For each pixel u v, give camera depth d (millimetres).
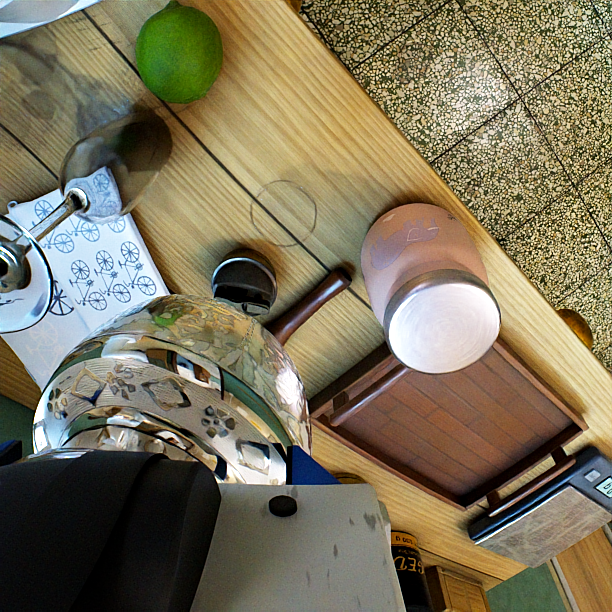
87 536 56
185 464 75
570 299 1536
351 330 453
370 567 75
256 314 403
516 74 1257
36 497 61
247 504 89
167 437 132
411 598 479
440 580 605
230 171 381
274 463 149
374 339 462
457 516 590
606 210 1454
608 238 1490
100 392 134
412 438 508
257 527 82
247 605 64
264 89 366
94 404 134
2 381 390
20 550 54
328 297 418
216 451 140
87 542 55
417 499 559
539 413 536
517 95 1276
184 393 138
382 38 1156
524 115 1299
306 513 89
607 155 1393
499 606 822
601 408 569
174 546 58
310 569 73
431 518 581
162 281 390
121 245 360
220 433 140
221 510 85
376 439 498
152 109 349
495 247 456
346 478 509
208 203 385
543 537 597
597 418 575
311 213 408
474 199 1348
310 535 82
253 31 349
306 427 177
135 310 165
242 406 147
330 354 457
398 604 67
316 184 400
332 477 135
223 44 347
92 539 55
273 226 404
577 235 1460
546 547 611
